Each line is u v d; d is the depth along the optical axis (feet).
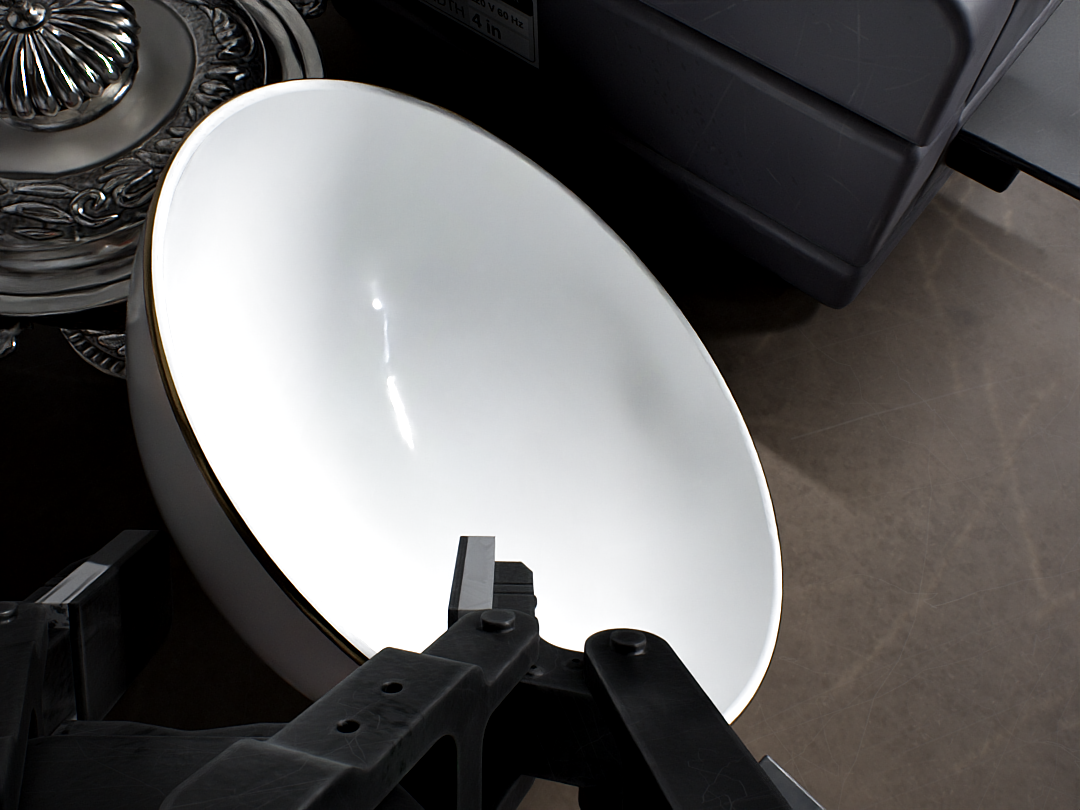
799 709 0.871
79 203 0.780
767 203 0.976
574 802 0.841
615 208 1.139
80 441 1.019
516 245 0.961
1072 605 0.906
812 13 0.768
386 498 0.876
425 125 0.855
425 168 0.889
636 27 0.914
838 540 0.943
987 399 1.008
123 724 0.361
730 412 0.927
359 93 0.784
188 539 0.532
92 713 0.479
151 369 0.516
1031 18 0.870
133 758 0.333
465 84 1.190
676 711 0.369
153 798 0.311
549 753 0.424
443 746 0.364
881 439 0.991
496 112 1.215
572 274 0.975
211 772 0.280
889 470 0.975
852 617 0.907
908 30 0.721
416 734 0.327
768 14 0.798
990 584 0.918
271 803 0.266
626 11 0.910
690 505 0.918
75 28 0.783
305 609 0.484
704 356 0.948
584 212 0.945
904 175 0.834
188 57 0.853
